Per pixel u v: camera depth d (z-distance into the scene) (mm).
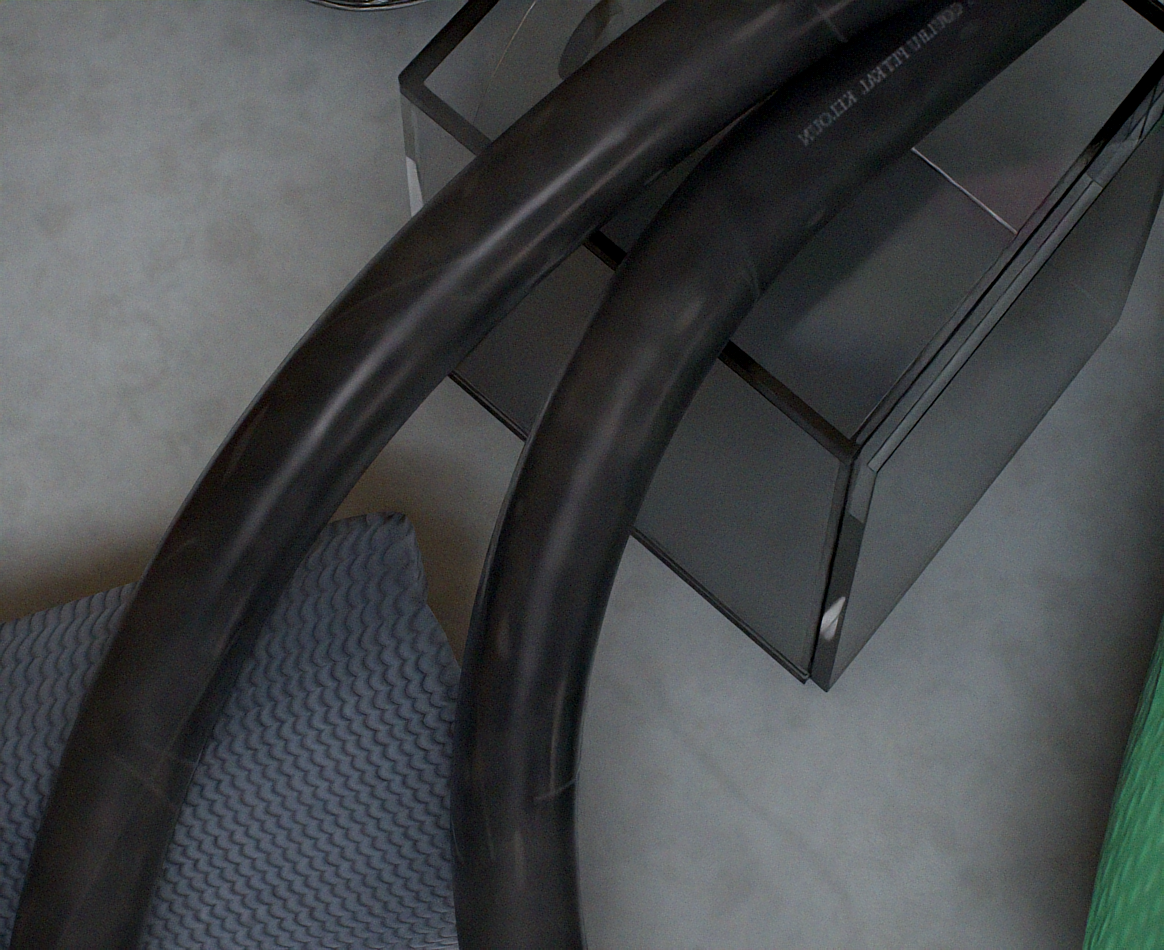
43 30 472
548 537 352
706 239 352
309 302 454
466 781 358
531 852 357
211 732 370
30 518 440
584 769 426
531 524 353
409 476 443
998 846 422
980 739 428
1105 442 445
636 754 427
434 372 359
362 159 463
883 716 429
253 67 469
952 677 432
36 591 436
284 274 456
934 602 436
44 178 462
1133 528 440
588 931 417
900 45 361
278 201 460
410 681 373
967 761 427
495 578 356
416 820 374
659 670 432
